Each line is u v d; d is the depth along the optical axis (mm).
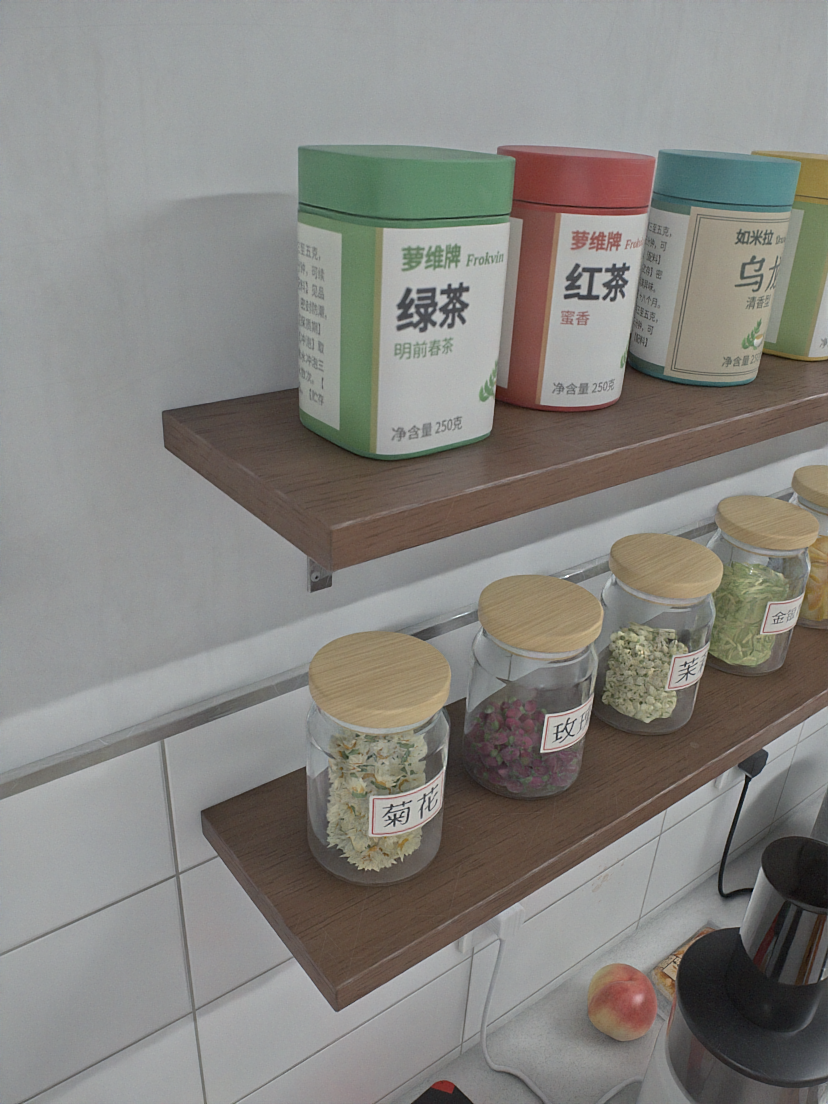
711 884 1247
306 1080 834
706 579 651
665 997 1076
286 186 481
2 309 419
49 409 452
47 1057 618
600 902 1068
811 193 601
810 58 702
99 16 394
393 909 546
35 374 441
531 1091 972
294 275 506
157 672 557
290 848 586
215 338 492
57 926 577
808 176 598
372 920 538
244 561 564
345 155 385
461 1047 1002
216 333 491
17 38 378
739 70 658
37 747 525
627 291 496
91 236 431
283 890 555
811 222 607
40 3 378
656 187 555
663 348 574
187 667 569
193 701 583
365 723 502
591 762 675
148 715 566
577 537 764
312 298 433
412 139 516
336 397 438
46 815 538
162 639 549
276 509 404
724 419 518
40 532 475
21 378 438
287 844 589
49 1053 618
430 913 544
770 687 770
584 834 608
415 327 408
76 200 420
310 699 636
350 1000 507
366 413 426
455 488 410
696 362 567
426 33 494
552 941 1032
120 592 519
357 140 495
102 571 506
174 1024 687
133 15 402
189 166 446
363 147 421
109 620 522
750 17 643
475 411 452
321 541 378
